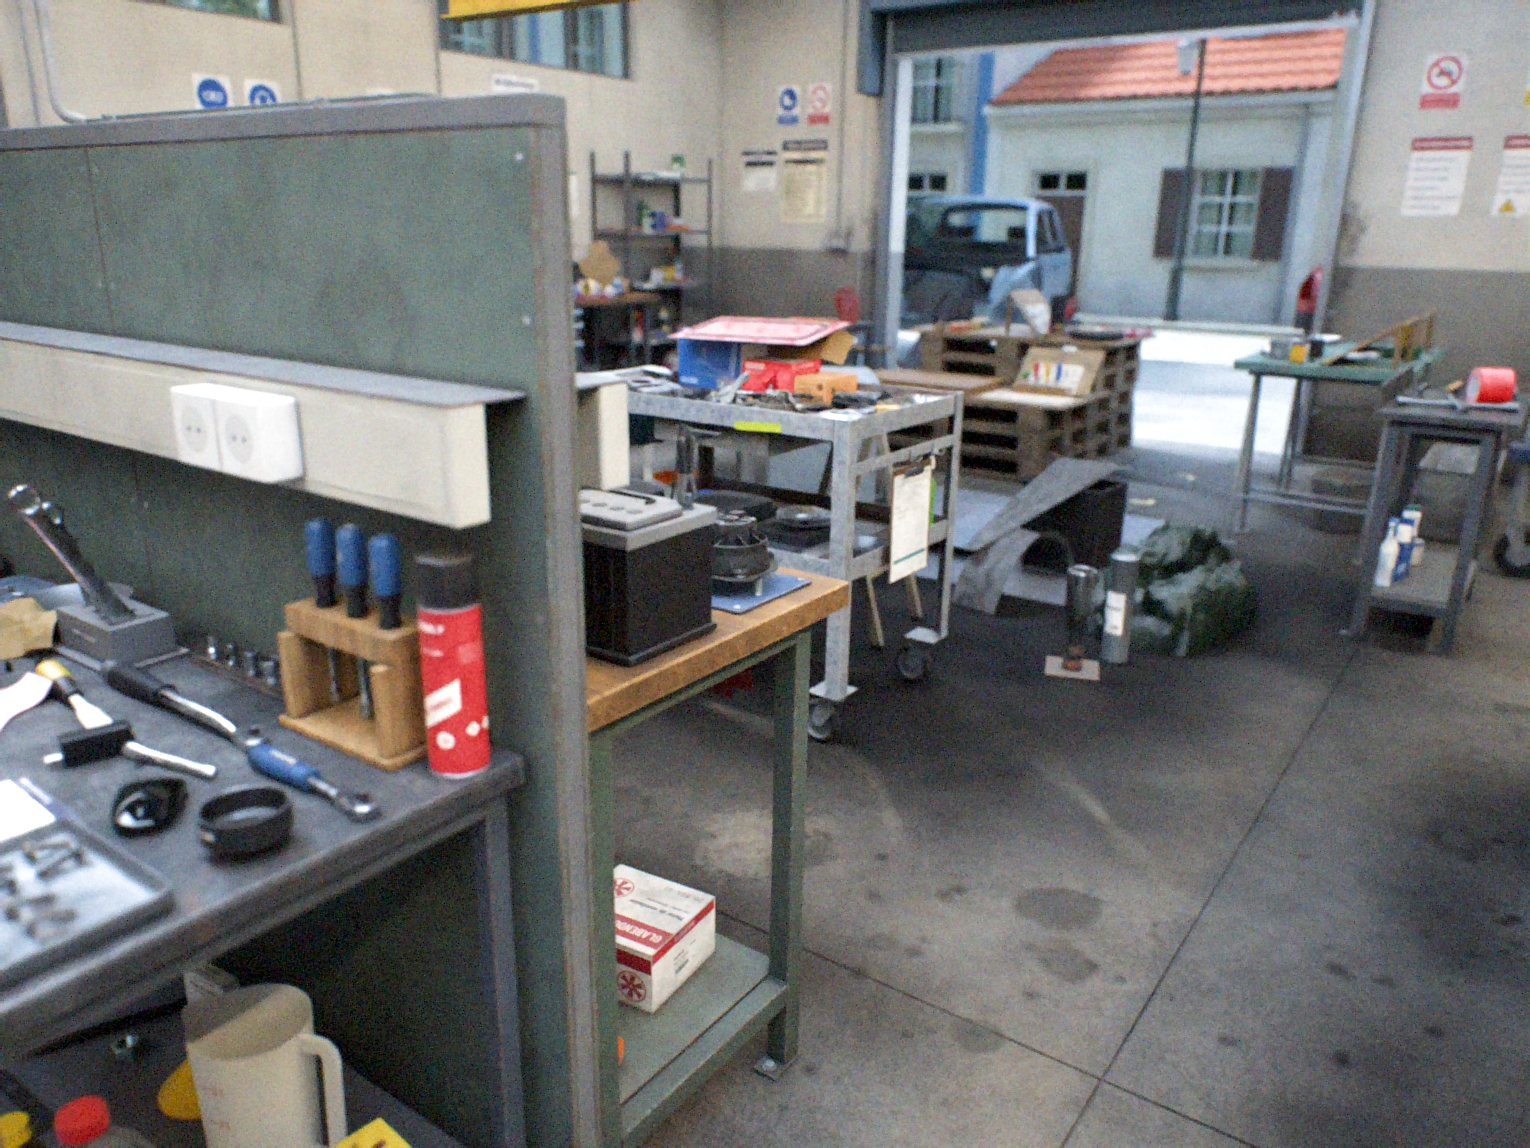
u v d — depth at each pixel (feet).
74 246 5.228
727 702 11.224
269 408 3.840
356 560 4.008
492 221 3.623
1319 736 10.687
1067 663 12.126
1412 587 13.333
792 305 29.797
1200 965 7.328
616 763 9.923
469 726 3.888
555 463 3.786
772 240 29.684
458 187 3.676
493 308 3.714
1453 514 17.348
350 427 3.775
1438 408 12.663
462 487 3.563
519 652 4.052
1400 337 15.280
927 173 68.695
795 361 11.621
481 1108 4.933
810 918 7.754
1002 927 7.691
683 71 28.208
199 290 4.706
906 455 10.149
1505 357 21.033
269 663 4.577
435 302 3.872
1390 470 12.674
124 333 5.149
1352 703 11.450
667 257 29.010
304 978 5.614
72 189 5.116
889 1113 6.064
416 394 3.652
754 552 5.404
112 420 4.725
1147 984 7.135
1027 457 20.866
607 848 4.671
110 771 3.935
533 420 3.729
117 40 17.635
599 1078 4.934
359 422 3.740
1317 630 13.535
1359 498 17.724
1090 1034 6.684
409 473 3.649
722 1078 6.292
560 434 3.779
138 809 3.543
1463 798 9.557
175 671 4.803
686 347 12.085
